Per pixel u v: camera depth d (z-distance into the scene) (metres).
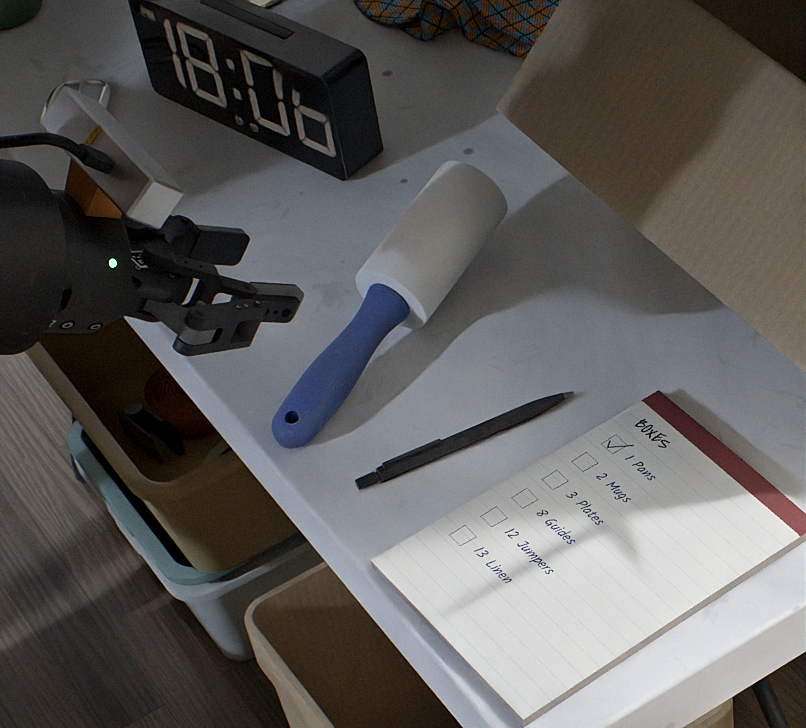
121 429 2.042
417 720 1.819
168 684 2.069
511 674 1.115
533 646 1.128
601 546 1.174
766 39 1.394
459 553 1.174
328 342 1.306
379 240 1.371
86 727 2.037
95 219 1.073
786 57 1.417
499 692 1.108
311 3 1.556
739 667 1.150
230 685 2.066
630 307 1.319
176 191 1.054
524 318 1.315
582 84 1.236
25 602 2.147
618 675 1.123
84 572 2.172
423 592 1.156
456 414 1.260
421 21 1.505
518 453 1.236
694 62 1.190
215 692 2.061
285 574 2.014
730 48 1.177
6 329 1.032
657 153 1.194
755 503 1.193
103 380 2.068
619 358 1.288
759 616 1.147
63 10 1.559
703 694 1.143
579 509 1.194
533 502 1.199
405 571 1.166
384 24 1.535
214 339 1.118
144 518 2.149
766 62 1.161
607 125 1.219
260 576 1.989
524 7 1.526
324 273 1.350
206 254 1.200
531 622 1.139
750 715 2.022
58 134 1.073
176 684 2.069
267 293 1.169
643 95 1.208
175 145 1.445
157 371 2.056
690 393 1.266
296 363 1.294
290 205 1.398
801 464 1.223
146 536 1.952
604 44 1.231
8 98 1.488
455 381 1.279
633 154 1.204
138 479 1.779
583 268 1.346
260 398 1.274
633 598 1.148
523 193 1.399
